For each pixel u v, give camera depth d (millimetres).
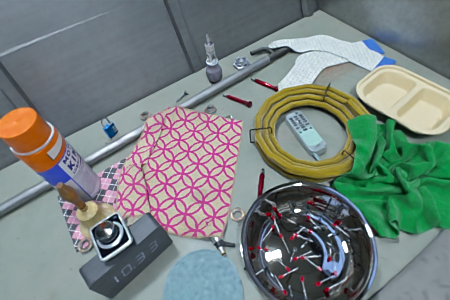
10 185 747
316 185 595
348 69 884
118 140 768
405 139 714
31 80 747
